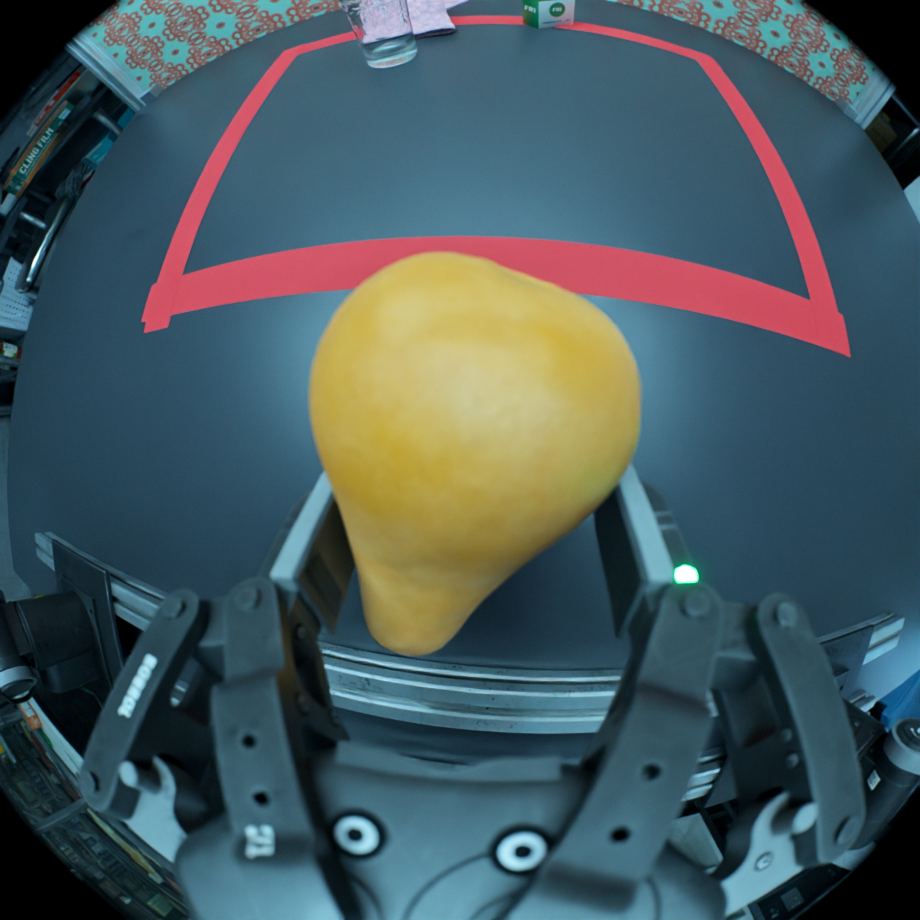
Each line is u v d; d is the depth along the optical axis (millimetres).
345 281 232
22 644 114
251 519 231
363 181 237
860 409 186
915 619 154
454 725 180
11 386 1378
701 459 203
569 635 206
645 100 218
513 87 231
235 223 249
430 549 63
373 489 59
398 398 51
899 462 176
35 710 362
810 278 196
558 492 55
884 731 61
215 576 232
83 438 260
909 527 169
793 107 196
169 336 249
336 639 220
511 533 59
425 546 63
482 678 198
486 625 212
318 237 238
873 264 183
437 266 57
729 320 204
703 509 201
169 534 239
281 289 238
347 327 57
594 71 225
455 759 208
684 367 207
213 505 235
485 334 51
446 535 59
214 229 252
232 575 231
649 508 74
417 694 183
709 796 151
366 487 59
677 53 217
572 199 220
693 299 208
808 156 195
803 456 193
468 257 66
